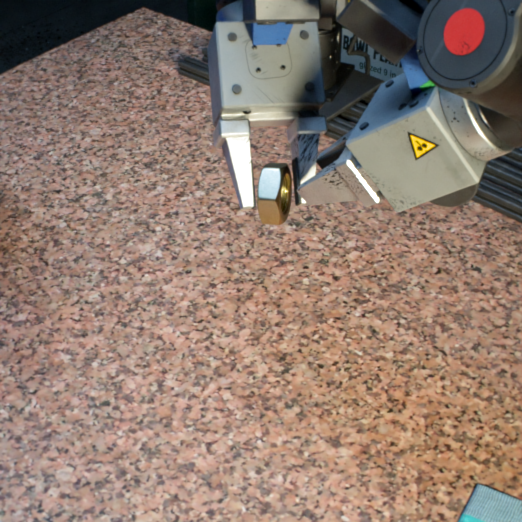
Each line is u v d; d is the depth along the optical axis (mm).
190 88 1178
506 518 668
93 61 1242
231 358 804
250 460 717
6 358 802
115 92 1172
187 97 1160
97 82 1194
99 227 950
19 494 687
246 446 728
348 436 736
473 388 776
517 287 877
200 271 895
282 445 729
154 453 722
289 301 862
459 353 809
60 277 888
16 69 1228
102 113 1130
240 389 776
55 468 708
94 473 705
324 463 715
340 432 739
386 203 983
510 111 440
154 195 993
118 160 1047
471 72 407
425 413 754
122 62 1238
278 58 596
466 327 834
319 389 776
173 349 813
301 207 977
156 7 3137
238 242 930
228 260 908
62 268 898
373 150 514
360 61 2422
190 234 940
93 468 709
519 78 408
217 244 928
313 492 693
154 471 708
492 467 709
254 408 760
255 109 598
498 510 674
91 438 733
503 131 475
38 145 1074
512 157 1040
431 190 515
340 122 1076
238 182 603
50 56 1257
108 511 677
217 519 673
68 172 1029
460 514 675
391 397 769
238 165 603
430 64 425
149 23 1336
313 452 724
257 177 1020
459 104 480
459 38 413
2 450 721
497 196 961
